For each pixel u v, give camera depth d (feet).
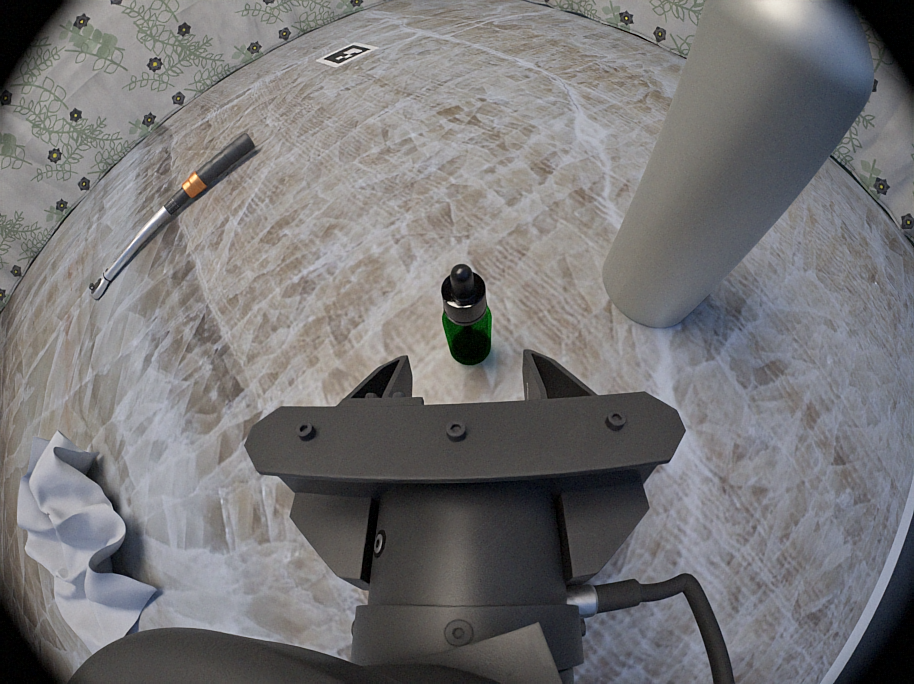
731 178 0.361
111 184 1.412
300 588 0.611
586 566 0.260
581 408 0.266
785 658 0.403
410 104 1.208
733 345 0.737
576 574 0.256
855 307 0.733
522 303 0.825
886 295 0.732
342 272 0.902
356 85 1.335
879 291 0.743
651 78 1.252
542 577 0.235
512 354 0.779
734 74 0.255
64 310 1.034
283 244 0.967
